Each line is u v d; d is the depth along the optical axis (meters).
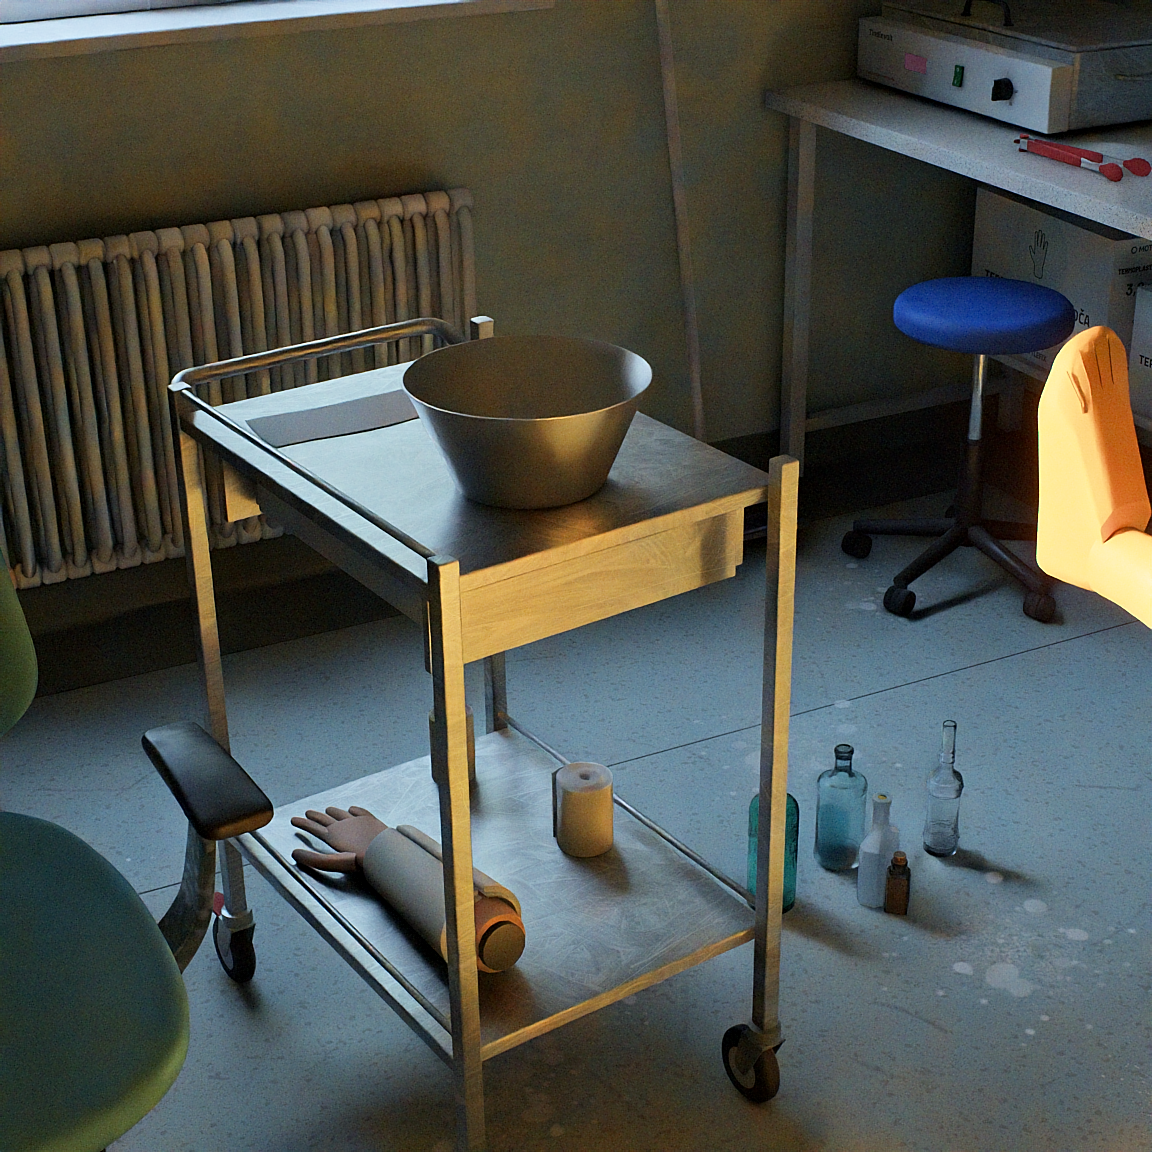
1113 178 3.173
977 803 3.054
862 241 4.160
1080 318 3.797
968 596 3.721
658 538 2.069
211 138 3.436
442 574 1.830
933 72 3.692
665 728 3.282
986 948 2.713
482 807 2.561
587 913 2.342
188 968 2.698
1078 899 2.815
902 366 4.340
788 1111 2.416
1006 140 3.454
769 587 2.112
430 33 3.545
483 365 2.141
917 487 4.207
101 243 3.322
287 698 3.395
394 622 3.656
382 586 2.082
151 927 1.859
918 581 3.784
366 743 3.251
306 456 2.159
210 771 1.802
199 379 2.370
